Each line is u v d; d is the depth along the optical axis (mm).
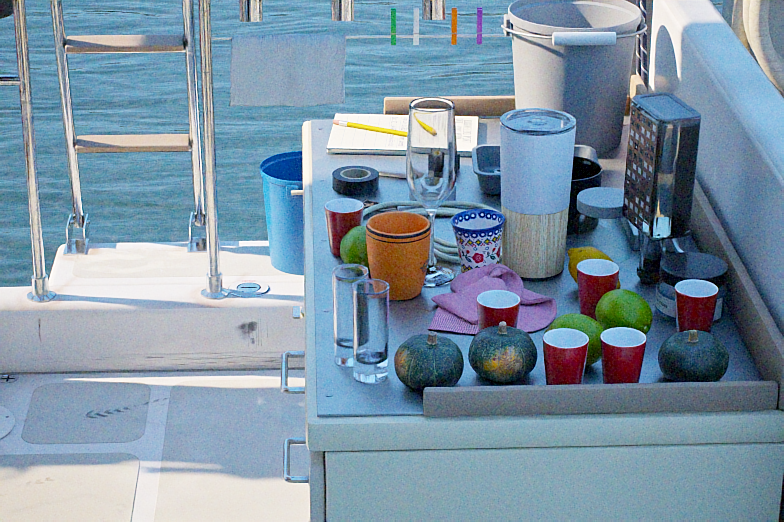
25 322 3877
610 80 2586
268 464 3569
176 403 3796
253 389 3854
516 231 2212
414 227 2200
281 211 3958
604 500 1964
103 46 3913
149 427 3706
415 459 1935
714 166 2335
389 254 2146
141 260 4084
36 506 3423
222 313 3890
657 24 2697
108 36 3942
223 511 3410
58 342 3899
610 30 2544
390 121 2734
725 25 2519
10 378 3897
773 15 4159
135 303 3886
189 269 4039
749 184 2151
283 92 3752
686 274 2100
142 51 3923
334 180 2495
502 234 2218
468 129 2703
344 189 2485
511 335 1983
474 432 1925
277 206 3959
